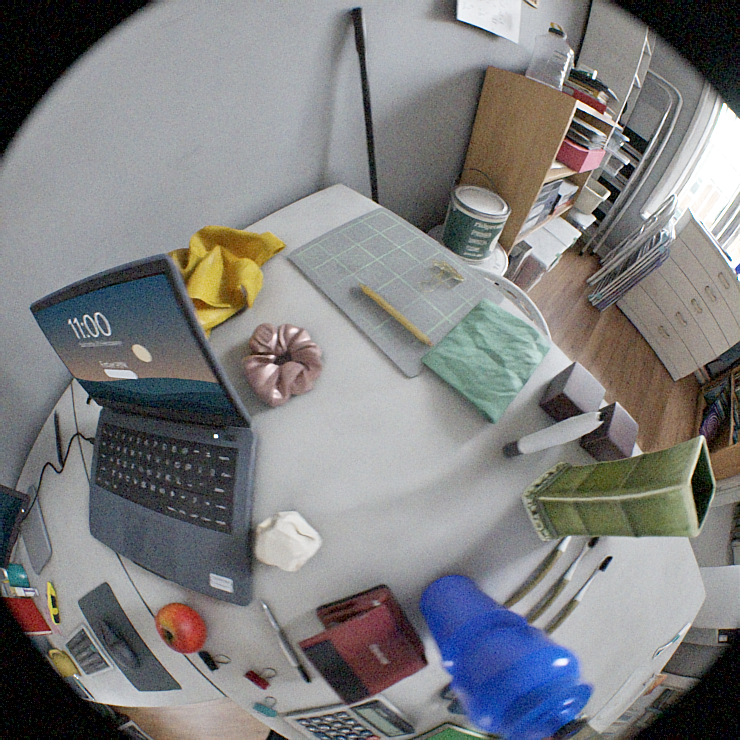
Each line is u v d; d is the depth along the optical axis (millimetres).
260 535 228
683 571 202
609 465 203
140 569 217
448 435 320
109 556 210
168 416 284
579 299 1392
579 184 940
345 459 305
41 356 231
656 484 117
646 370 1230
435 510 286
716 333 738
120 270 129
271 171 414
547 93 342
